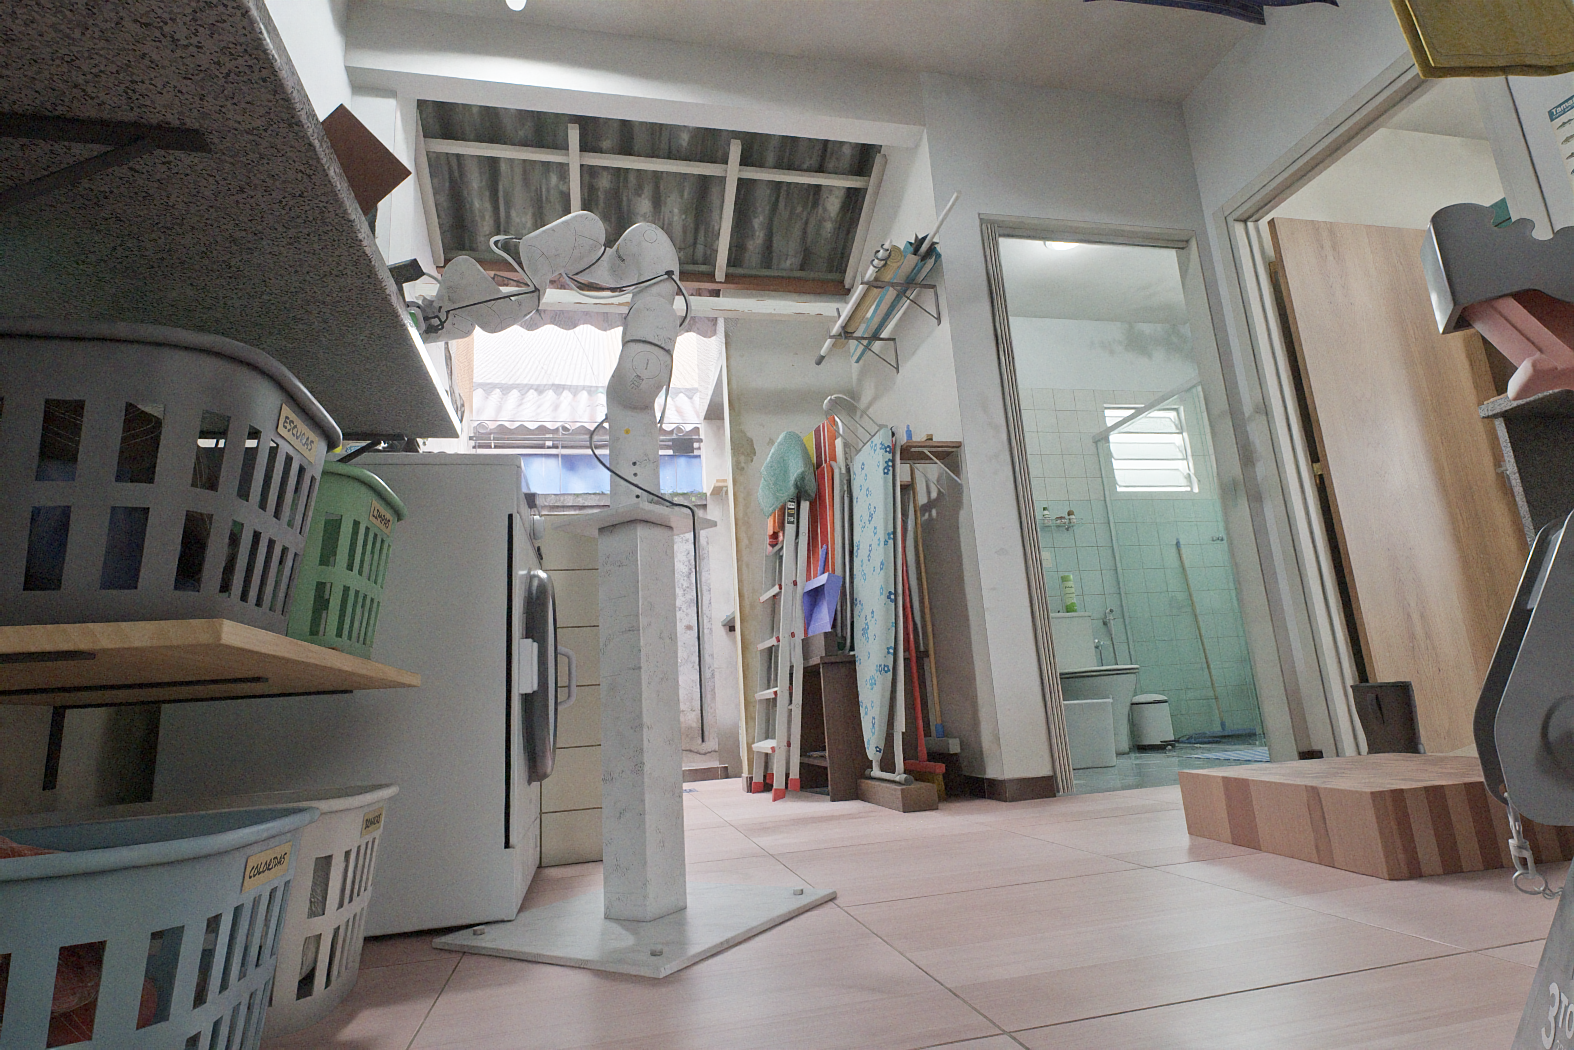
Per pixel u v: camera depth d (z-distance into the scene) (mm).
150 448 766
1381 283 3279
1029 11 2989
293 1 2245
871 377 3842
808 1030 864
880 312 3350
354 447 1781
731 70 3036
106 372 702
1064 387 5343
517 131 3344
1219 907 1225
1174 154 3437
